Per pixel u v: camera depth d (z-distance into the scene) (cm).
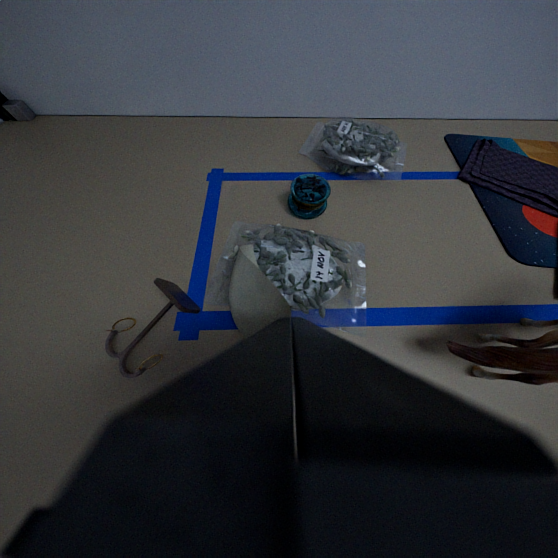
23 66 33.4
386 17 29.7
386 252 25.9
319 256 19.0
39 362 18.9
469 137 39.2
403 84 37.2
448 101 40.0
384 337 20.8
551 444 16.9
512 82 37.4
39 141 35.7
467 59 34.3
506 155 34.7
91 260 24.3
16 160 33.1
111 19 29.1
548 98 40.0
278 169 33.6
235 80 35.9
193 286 23.0
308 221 28.2
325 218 28.5
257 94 37.9
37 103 38.2
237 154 35.3
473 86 37.8
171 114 40.6
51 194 29.5
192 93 37.5
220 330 20.7
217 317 21.4
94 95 37.3
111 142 36.1
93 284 22.9
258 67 34.4
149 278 23.4
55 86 35.9
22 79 34.9
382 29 30.8
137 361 19.2
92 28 29.8
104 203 28.9
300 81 36.3
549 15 30.0
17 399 17.5
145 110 39.8
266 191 30.9
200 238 26.3
